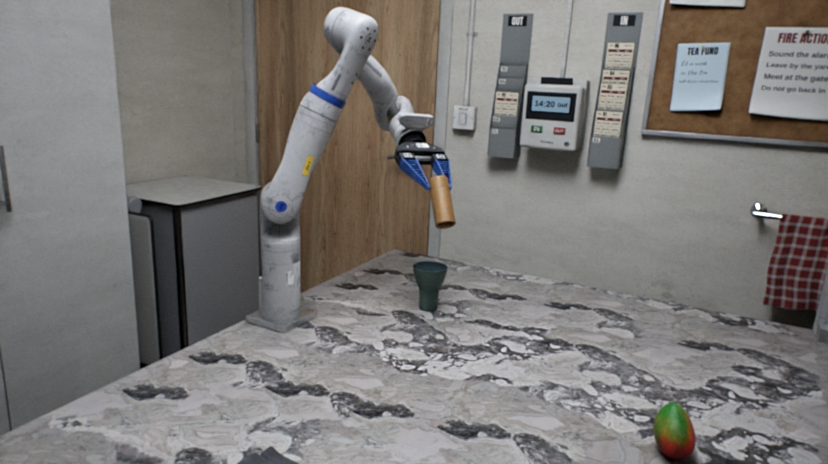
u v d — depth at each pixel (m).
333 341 1.380
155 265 2.080
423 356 1.326
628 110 2.048
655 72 1.973
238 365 1.250
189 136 2.675
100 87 1.737
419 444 1.011
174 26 2.518
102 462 0.934
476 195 2.381
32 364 1.689
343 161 2.647
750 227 1.955
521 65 2.186
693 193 2.012
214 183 2.493
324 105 1.324
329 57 2.569
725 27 1.858
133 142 2.430
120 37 2.311
